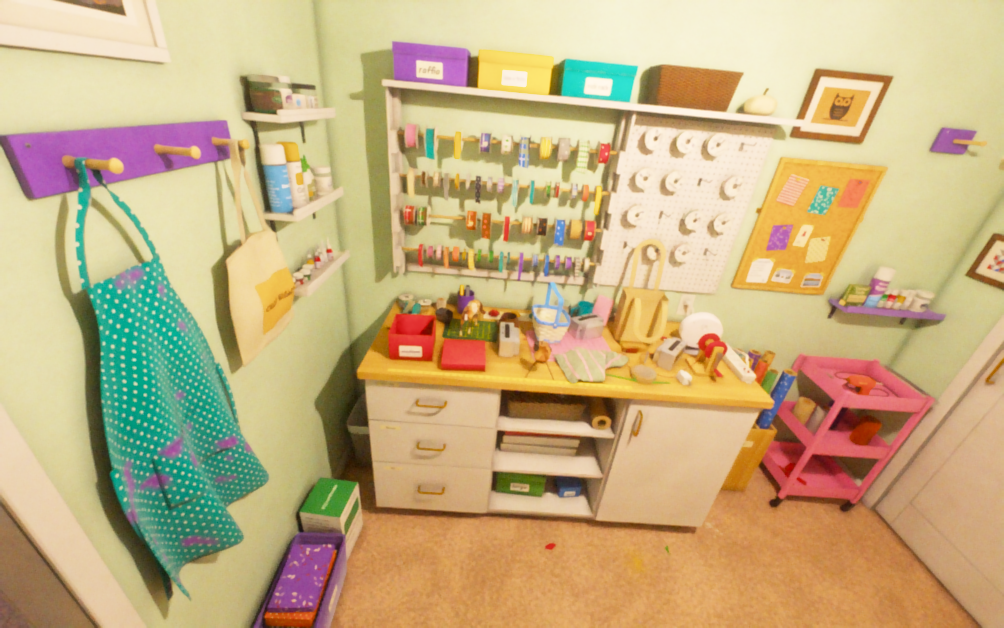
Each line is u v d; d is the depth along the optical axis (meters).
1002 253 1.716
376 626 1.533
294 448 1.574
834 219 1.787
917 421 1.868
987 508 1.719
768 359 2.053
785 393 1.935
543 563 1.797
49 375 0.666
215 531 1.014
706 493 1.804
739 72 1.397
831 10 1.442
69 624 0.781
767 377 1.917
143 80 0.795
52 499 0.673
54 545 0.682
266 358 1.321
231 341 1.133
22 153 0.590
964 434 1.818
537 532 1.925
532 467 1.808
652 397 1.516
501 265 1.803
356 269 1.932
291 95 1.186
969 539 1.772
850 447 1.954
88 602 0.752
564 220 1.730
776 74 1.536
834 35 1.477
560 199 1.766
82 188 0.655
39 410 0.655
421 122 1.626
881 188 1.732
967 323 1.832
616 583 1.748
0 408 0.590
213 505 0.983
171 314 0.861
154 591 0.926
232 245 1.104
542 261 1.904
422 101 1.591
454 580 1.702
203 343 0.990
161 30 0.805
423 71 1.406
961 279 1.870
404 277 1.949
